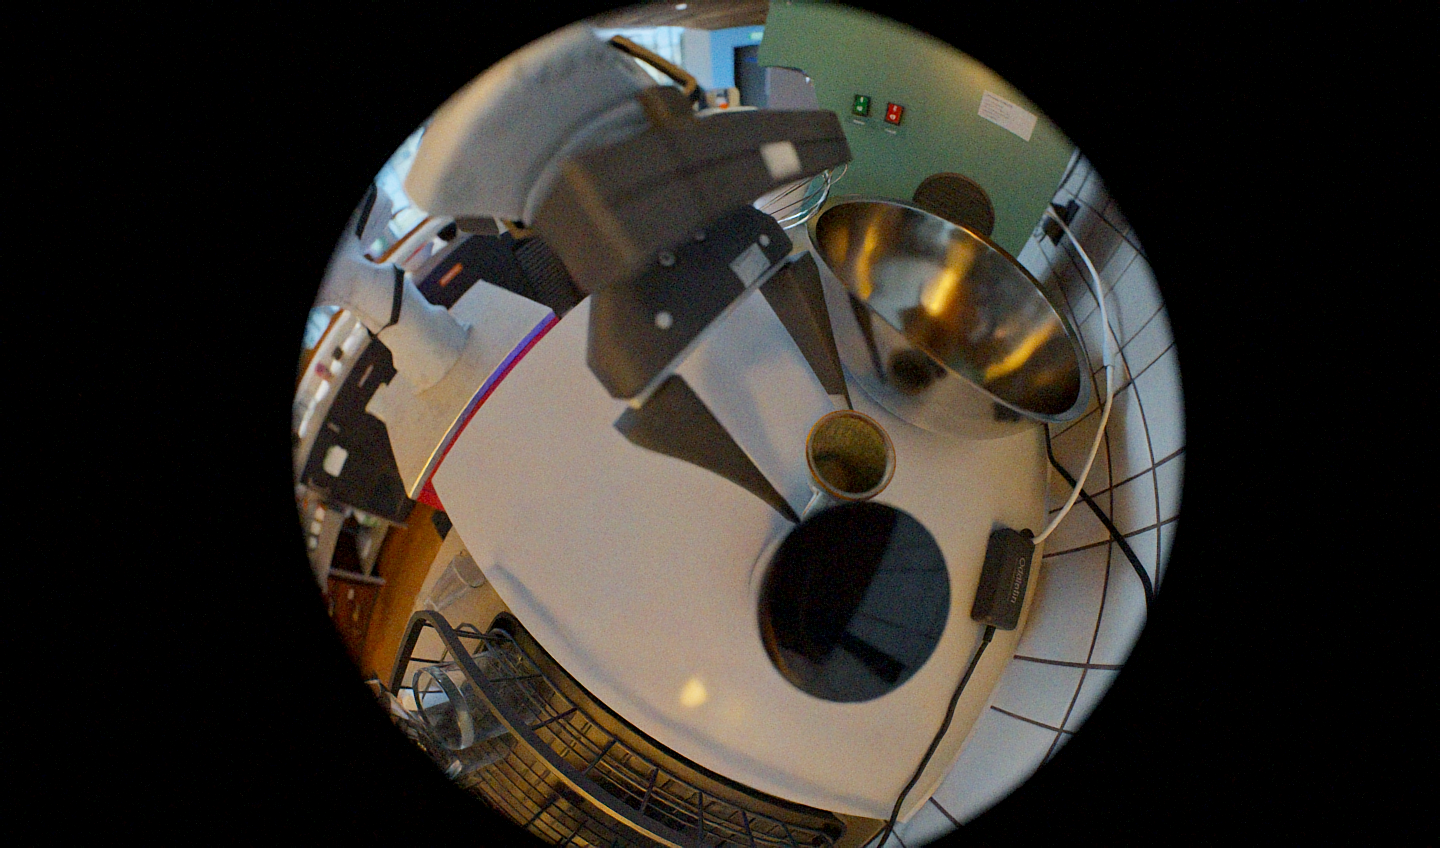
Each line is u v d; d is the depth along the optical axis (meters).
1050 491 0.220
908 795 0.105
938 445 0.254
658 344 0.103
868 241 0.271
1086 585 0.115
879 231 0.262
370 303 0.176
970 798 0.064
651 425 0.108
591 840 0.085
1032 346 0.207
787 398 0.277
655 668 0.179
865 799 0.111
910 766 0.123
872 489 0.189
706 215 0.050
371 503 0.799
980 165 0.182
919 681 0.163
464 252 0.815
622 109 0.052
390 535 1.016
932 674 0.164
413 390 0.344
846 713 0.158
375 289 0.174
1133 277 0.097
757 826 0.116
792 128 0.057
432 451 0.299
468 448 0.259
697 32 1.711
